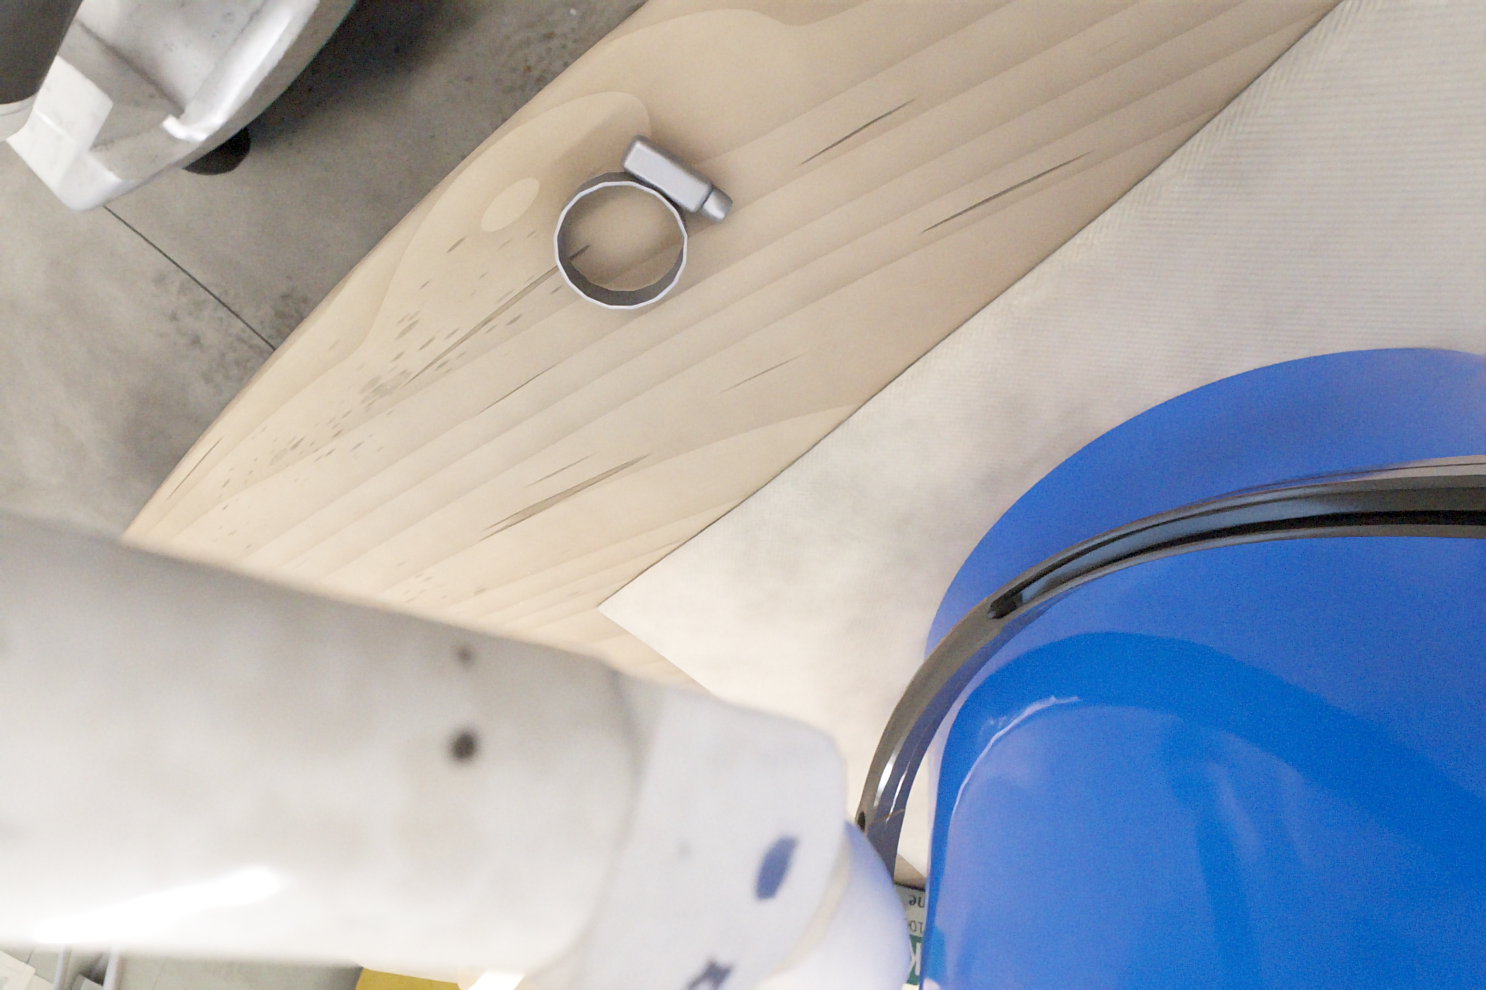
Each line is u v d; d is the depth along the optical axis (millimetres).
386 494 243
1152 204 54
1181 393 74
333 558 288
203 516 297
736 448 163
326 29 438
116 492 1620
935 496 137
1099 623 89
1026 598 99
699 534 194
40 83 357
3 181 909
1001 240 80
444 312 170
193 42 453
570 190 125
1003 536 126
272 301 998
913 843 260
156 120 519
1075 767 89
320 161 753
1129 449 86
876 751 168
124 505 1655
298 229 863
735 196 107
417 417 207
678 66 89
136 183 563
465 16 517
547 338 164
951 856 131
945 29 56
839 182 92
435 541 254
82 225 962
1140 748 73
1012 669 116
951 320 101
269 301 1000
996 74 57
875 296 108
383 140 697
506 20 505
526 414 189
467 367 183
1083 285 74
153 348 1174
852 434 139
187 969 3372
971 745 130
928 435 126
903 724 151
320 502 261
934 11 55
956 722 141
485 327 169
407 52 579
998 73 57
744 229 113
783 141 92
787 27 72
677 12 79
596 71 98
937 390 115
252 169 794
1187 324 64
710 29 79
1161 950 59
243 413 234
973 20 52
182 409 1295
